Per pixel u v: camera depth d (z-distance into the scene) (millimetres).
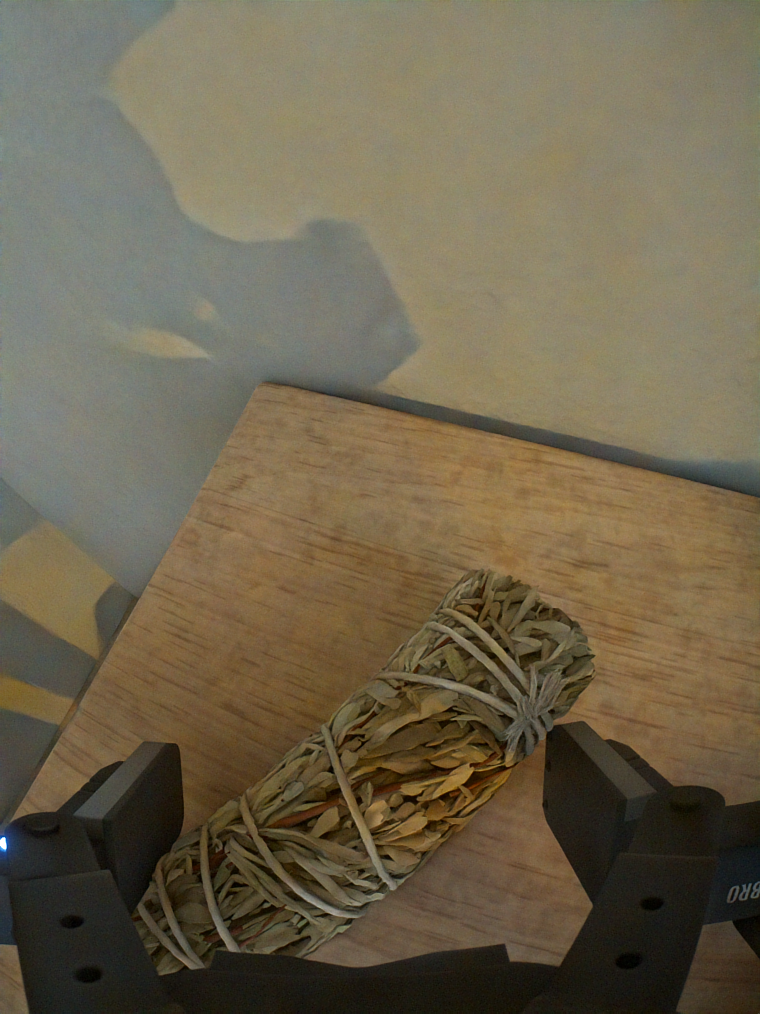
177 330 202
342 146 113
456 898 85
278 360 188
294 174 125
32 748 747
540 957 70
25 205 184
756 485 116
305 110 110
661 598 107
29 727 733
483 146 97
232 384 214
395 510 146
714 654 94
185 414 254
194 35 107
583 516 127
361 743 91
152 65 118
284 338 177
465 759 80
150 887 83
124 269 188
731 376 100
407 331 148
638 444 132
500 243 112
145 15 107
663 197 83
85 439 353
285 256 148
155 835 91
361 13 88
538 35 75
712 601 101
